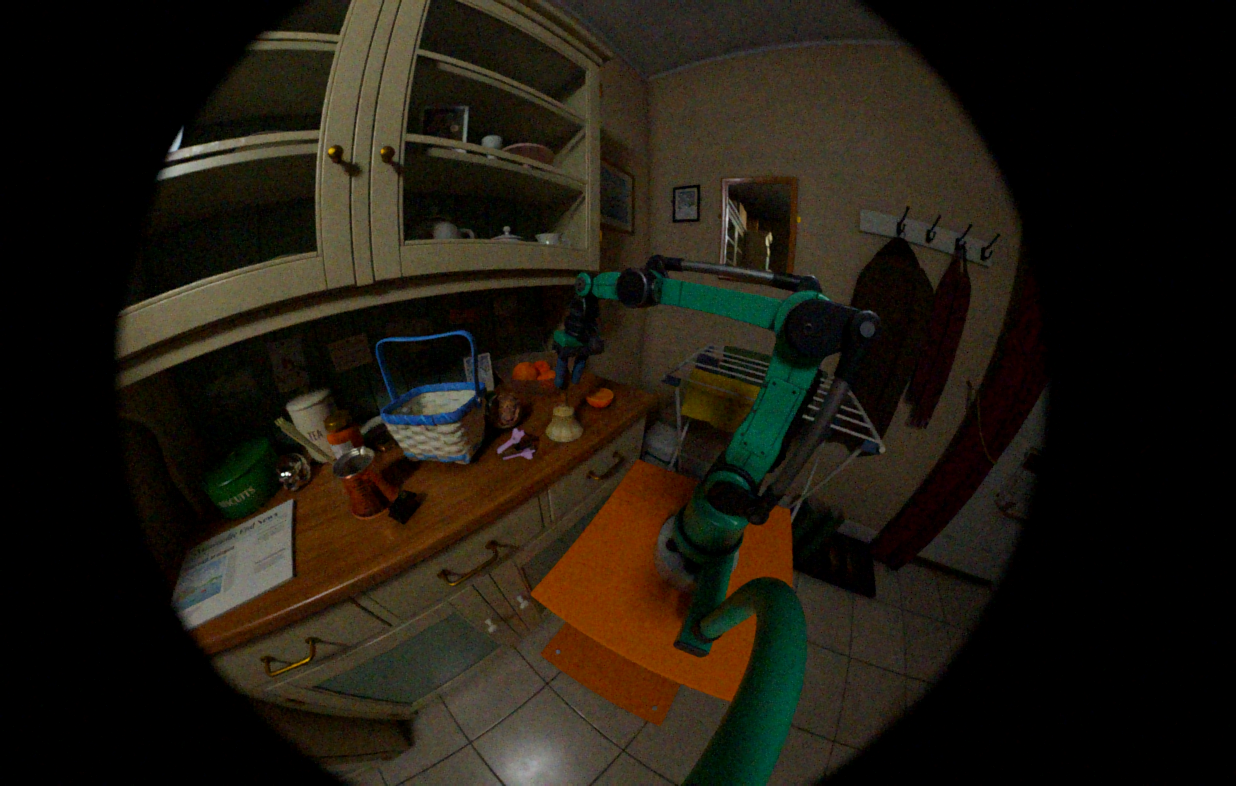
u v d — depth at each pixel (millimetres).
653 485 506
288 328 309
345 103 132
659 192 1143
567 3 349
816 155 543
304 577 141
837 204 577
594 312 380
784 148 626
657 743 254
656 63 702
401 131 217
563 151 569
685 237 1146
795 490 1036
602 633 233
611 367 1340
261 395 278
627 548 366
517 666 521
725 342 1178
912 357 464
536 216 710
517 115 418
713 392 671
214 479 126
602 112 754
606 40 568
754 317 210
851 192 509
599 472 577
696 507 271
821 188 598
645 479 524
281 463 255
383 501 281
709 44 484
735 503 219
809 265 768
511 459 425
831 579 619
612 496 481
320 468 324
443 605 308
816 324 133
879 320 90
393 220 272
